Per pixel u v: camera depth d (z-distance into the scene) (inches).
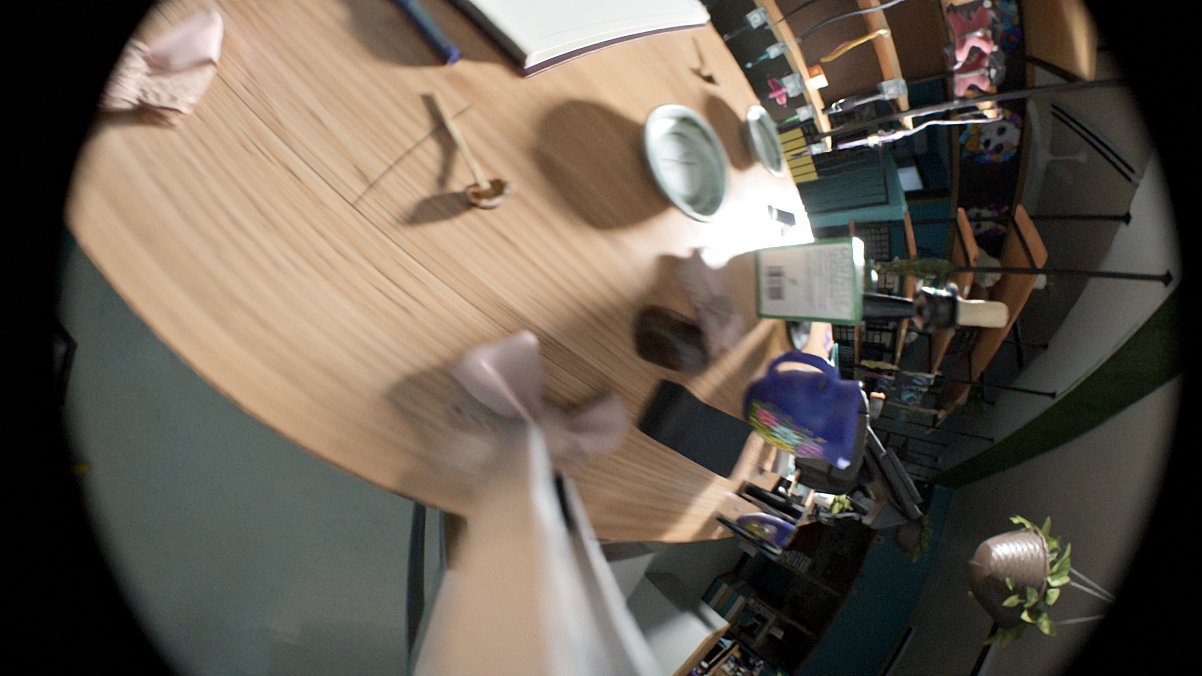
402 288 3.55
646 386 7.01
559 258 5.24
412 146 3.26
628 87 5.81
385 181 3.11
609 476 6.51
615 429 5.67
